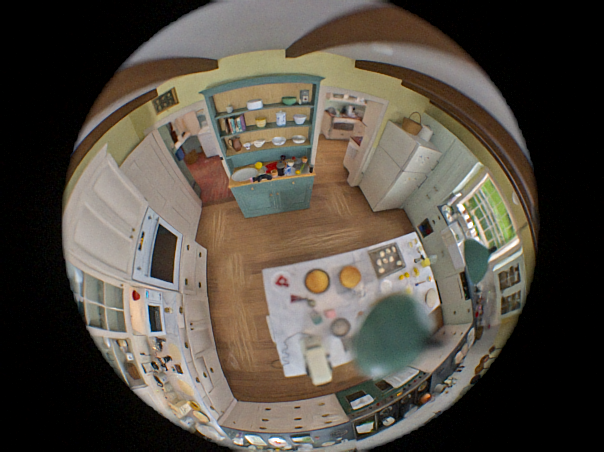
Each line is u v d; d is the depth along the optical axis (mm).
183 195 1984
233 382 1068
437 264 1948
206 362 942
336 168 3447
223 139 1528
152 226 946
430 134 1376
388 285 1177
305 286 1207
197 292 1504
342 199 2923
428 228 2515
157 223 986
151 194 1193
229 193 2885
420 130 1399
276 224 2552
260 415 536
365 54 519
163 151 1344
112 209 414
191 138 3306
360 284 1226
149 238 879
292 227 2537
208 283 1926
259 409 675
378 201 2536
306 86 1182
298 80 967
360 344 283
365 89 1240
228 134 1385
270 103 1310
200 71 513
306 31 259
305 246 2368
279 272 1192
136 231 700
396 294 359
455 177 1362
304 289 1197
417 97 1192
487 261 301
